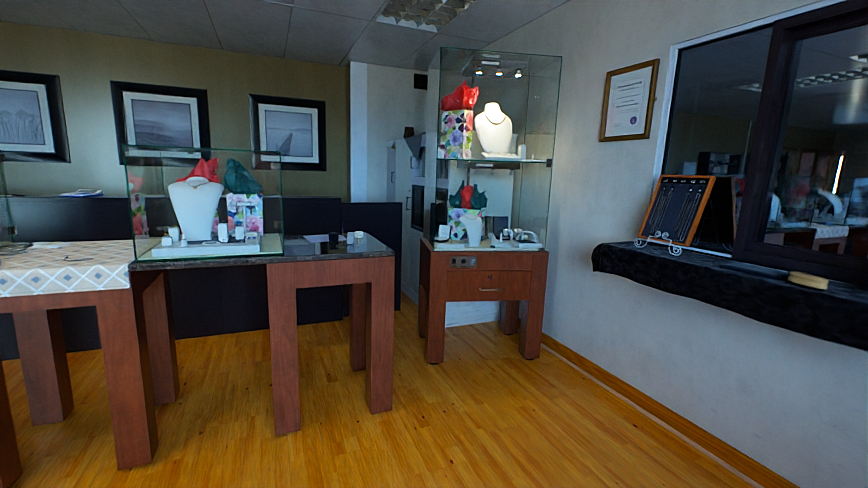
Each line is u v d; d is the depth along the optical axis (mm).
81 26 3408
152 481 1603
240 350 2758
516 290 2613
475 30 3202
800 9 1501
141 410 1623
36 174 3590
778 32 1557
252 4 2825
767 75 1597
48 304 1438
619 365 2344
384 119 4485
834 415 1447
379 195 4626
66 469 1651
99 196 2630
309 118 4383
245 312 3037
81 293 1471
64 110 3584
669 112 2019
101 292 1494
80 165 3701
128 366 1575
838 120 1462
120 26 3374
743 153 1722
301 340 2948
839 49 1451
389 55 3976
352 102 4307
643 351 2187
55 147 3572
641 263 1821
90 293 1481
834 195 1481
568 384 2446
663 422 2071
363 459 1761
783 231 1633
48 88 3485
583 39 2501
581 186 2569
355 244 2060
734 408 1763
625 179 2251
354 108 4327
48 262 1505
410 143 3781
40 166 3590
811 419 1510
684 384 1975
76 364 2500
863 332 1144
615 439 1948
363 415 2075
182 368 2492
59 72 3523
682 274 1643
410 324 3320
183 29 3396
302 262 1769
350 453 1795
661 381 2092
